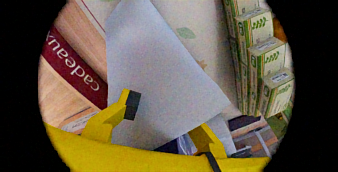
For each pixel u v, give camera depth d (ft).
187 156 0.188
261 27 0.567
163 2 0.676
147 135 0.275
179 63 0.253
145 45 0.355
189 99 0.226
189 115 0.224
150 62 0.325
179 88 0.242
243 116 1.460
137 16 0.424
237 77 1.009
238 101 1.261
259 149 6.484
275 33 0.653
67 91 4.293
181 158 0.179
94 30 0.748
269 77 0.611
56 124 5.803
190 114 0.223
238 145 7.400
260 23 0.553
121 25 0.532
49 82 3.949
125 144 0.316
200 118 0.220
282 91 0.567
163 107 0.264
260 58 0.561
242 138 7.562
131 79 0.367
